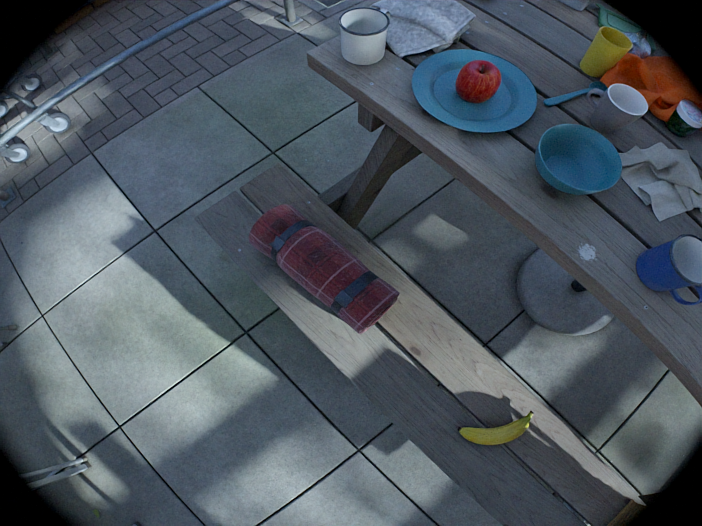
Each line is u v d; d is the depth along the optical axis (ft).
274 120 4.867
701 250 1.509
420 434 2.395
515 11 2.251
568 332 3.874
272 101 4.965
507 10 2.251
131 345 4.012
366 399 3.842
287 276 2.718
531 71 2.073
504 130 1.867
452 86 2.013
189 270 4.285
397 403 2.456
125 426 3.750
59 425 3.734
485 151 1.898
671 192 1.801
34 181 4.668
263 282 2.706
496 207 1.907
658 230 1.767
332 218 2.851
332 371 3.927
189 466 3.637
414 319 2.620
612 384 3.841
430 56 2.022
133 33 5.509
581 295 3.889
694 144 1.940
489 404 2.446
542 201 1.813
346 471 3.631
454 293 4.165
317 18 5.484
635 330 1.709
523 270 4.093
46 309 4.132
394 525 3.463
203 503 3.524
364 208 3.317
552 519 2.201
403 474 3.615
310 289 2.384
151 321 4.092
